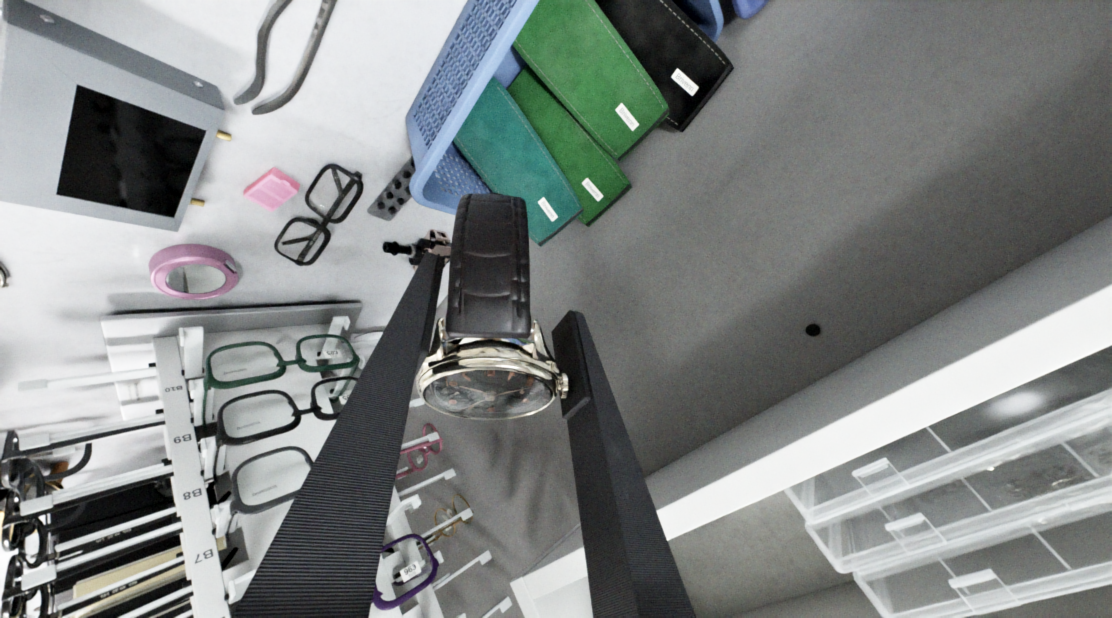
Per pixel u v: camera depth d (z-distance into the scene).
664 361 0.452
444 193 0.380
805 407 0.277
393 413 0.063
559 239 0.538
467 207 0.088
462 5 0.329
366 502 0.052
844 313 0.351
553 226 0.473
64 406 0.450
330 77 0.321
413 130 0.363
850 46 0.344
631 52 0.373
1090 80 0.267
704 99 0.398
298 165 0.366
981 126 0.298
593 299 0.507
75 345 0.396
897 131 0.327
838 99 0.350
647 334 0.464
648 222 0.460
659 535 0.077
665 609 0.067
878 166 0.334
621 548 0.071
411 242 0.528
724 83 0.407
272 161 0.351
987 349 0.164
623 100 0.398
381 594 0.311
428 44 0.340
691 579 0.432
